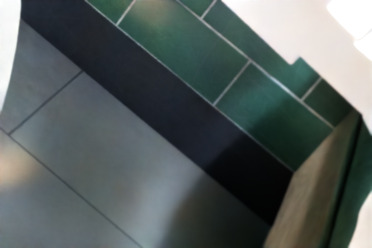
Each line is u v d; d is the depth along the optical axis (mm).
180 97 1582
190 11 1543
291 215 1302
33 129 1413
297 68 1505
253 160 1565
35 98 1481
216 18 1531
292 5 126
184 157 1600
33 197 1287
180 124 1593
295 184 1452
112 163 1462
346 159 952
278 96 1527
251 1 132
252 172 1571
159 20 1564
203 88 1566
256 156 1562
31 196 1286
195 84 1569
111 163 1461
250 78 1535
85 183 1381
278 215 1390
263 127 1547
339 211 839
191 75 1568
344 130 1408
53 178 1346
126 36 1589
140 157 1521
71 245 1253
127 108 1619
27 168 1330
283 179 1555
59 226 1270
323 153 1428
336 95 1494
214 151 1584
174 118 1594
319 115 1511
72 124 1484
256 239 1526
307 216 1203
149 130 1604
